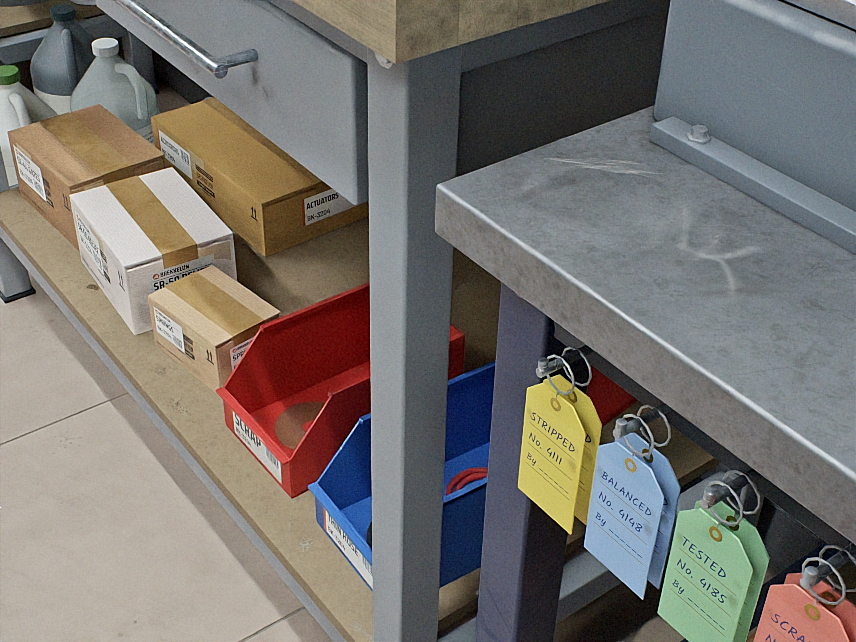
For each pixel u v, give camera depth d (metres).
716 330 0.590
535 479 0.736
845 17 0.640
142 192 1.619
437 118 0.772
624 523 0.674
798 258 0.643
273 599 1.455
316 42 0.818
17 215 1.770
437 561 1.042
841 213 0.659
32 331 1.870
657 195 0.693
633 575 0.685
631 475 0.653
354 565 1.231
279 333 1.385
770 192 0.680
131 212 1.578
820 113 0.657
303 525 1.285
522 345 0.738
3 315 1.902
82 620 1.424
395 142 0.776
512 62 0.863
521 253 0.651
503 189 0.695
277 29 0.857
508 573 0.858
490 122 0.881
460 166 0.885
